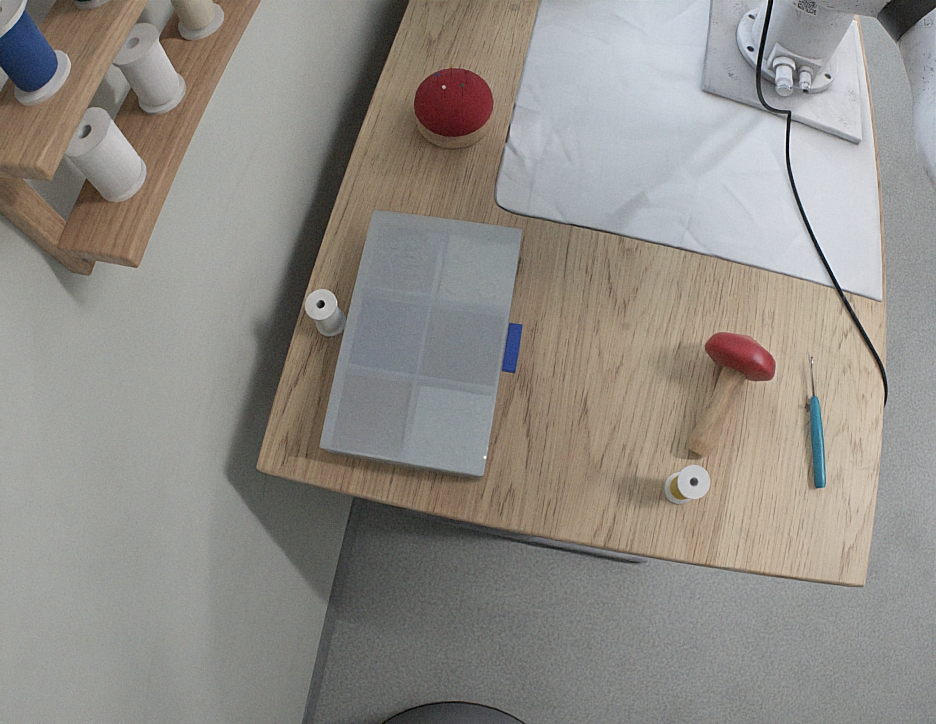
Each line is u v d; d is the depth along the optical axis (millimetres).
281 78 561
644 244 633
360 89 785
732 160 657
